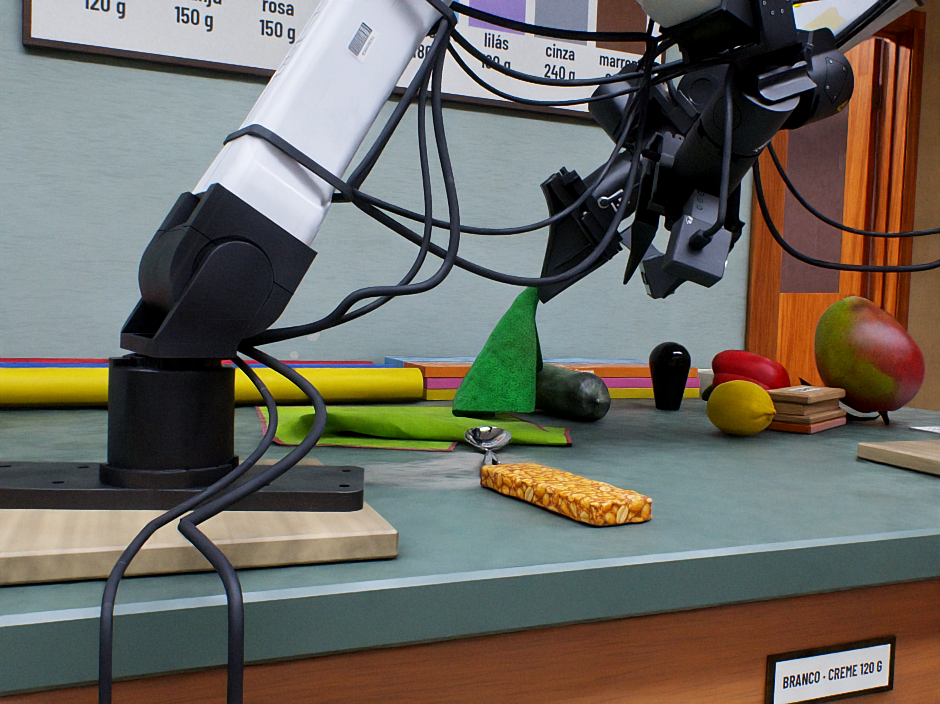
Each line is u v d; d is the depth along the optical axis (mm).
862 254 3430
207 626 352
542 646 427
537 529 479
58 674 332
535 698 427
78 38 1094
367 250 1266
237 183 445
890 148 3355
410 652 400
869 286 3747
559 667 431
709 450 772
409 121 1279
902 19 3257
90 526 399
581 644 435
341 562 406
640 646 449
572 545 449
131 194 1140
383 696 396
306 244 467
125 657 341
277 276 458
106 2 1104
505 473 558
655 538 469
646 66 671
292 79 469
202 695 365
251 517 426
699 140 705
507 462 676
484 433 747
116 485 436
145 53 1125
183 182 1164
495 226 1342
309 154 471
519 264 1362
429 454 702
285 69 478
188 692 363
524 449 743
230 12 1162
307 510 441
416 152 1286
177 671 350
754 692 480
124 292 1143
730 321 1525
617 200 874
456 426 760
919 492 618
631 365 1230
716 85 815
